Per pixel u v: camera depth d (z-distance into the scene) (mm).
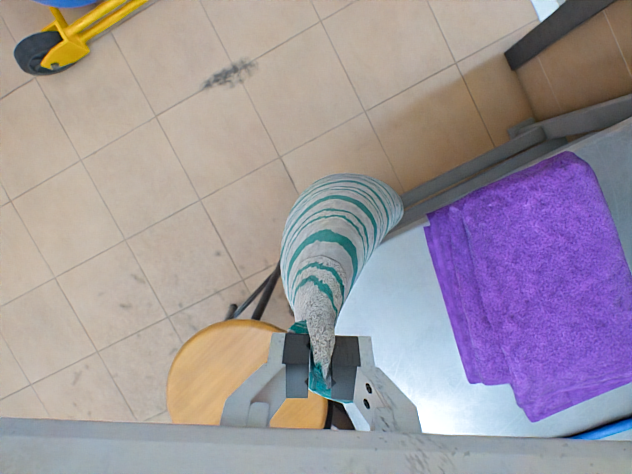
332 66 1309
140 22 1344
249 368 808
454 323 466
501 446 111
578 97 1021
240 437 110
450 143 1308
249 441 109
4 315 1536
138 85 1373
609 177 439
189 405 831
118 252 1460
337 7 1283
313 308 163
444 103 1293
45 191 1454
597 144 436
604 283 424
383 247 471
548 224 418
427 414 494
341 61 1304
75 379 1545
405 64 1288
